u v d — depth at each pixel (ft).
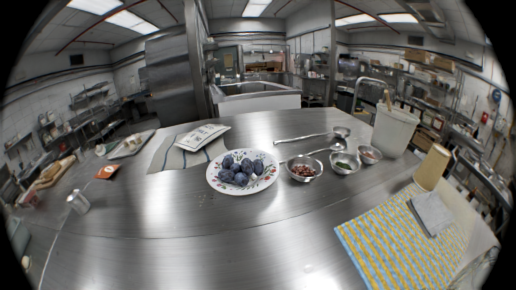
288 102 3.732
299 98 3.760
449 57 3.823
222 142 2.104
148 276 0.627
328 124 2.528
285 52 16.134
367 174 1.362
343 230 0.887
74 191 0.852
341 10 8.408
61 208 0.880
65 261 0.401
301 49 12.793
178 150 2.001
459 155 1.395
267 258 0.804
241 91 3.738
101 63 9.071
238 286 0.653
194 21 4.280
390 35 9.223
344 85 17.773
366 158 1.414
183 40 4.658
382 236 0.764
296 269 0.723
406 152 1.646
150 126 11.551
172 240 0.894
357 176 1.355
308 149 1.841
